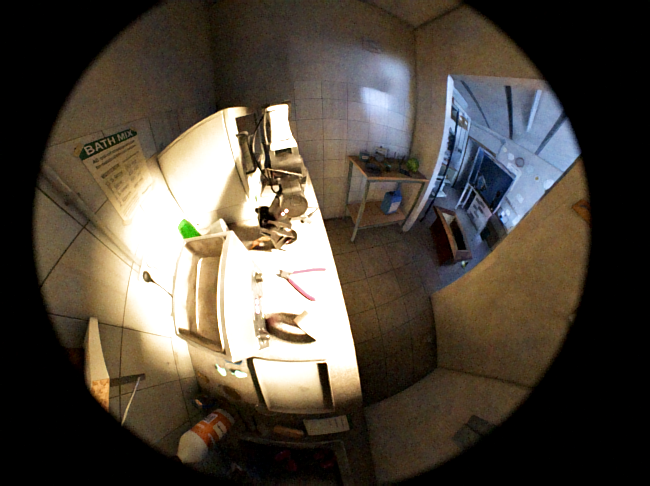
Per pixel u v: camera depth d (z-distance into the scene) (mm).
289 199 279
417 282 1131
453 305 543
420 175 960
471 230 1432
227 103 521
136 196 119
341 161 1166
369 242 1519
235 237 271
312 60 321
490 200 722
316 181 1309
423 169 974
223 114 219
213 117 207
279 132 284
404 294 1079
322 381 167
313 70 422
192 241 245
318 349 257
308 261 438
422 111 549
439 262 1213
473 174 1031
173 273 308
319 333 212
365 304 1087
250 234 514
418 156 974
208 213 484
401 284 1158
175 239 369
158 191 249
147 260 152
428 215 1750
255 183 529
